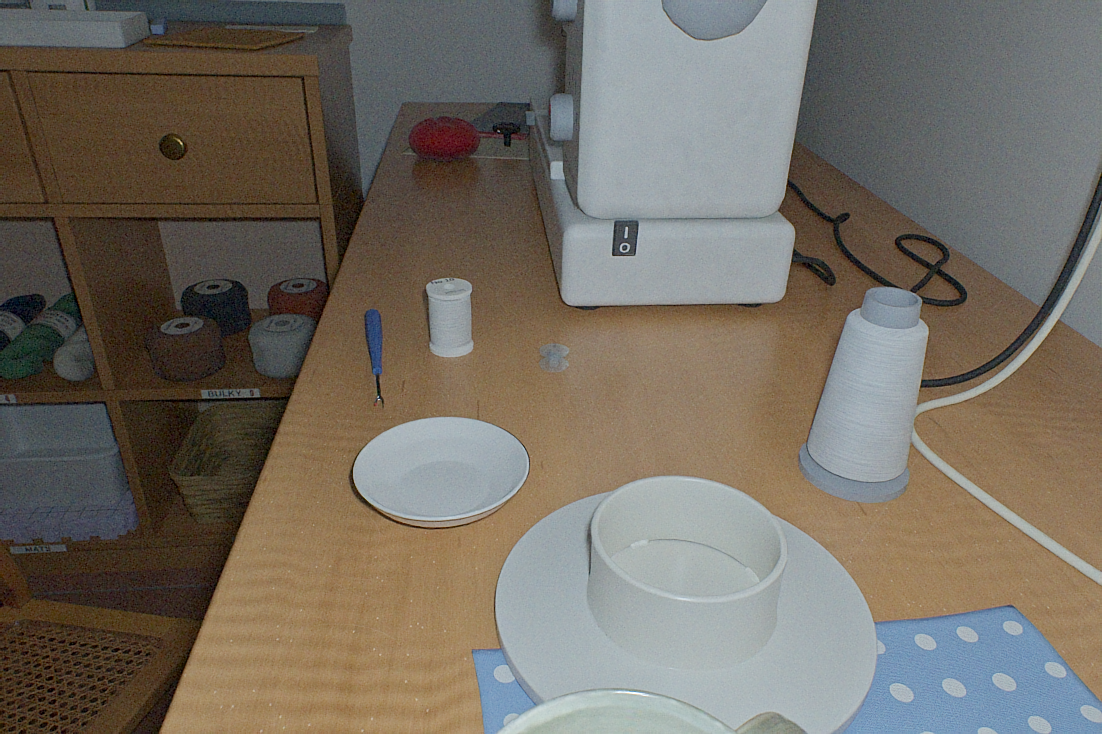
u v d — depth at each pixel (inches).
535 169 34.35
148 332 49.23
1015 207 28.61
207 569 56.85
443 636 13.60
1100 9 24.75
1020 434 19.46
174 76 40.54
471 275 27.35
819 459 17.34
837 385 16.65
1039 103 27.37
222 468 60.75
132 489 52.13
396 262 28.23
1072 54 25.88
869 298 15.93
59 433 59.81
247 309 55.63
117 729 34.96
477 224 31.93
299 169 43.11
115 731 34.88
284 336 49.02
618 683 12.34
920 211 34.65
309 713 12.26
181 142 40.89
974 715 12.48
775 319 24.81
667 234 23.62
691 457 18.30
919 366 16.07
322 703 12.41
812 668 12.67
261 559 15.13
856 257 29.60
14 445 59.37
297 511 16.35
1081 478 17.96
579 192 23.29
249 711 12.28
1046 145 27.06
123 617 40.36
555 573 14.44
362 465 16.57
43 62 39.42
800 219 33.29
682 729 9.25
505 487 16.50
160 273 55.84
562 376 21.42
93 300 46.26
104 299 47.58
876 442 16.51
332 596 14.34
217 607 14.08
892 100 36.84
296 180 43.37
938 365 22.42
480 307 25.12
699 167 22.80
